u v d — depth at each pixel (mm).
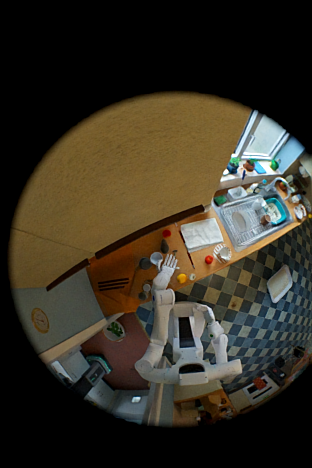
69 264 452
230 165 899
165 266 895
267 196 1164
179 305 1618
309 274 1964
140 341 1876
